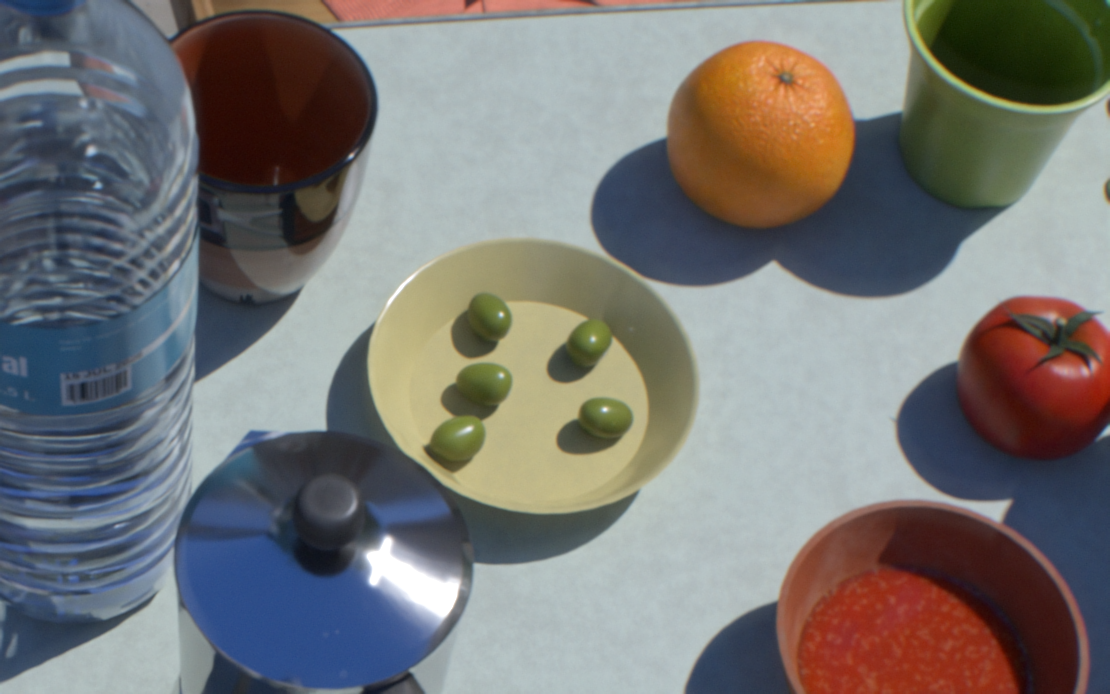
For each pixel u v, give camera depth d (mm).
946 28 1078
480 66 1118
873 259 1076
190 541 814
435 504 820
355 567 800
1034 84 1089
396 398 1025
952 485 1027
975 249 1080
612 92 1113
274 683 797
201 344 1050
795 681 935
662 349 1034
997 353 1001
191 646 825
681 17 1134
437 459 1023
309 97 1029
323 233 1002
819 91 1029
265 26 1005
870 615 979
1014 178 1065
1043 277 1074
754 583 1005
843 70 1123
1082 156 1105
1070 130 1111
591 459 1024
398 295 1033
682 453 1031
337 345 1051
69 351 826
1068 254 1080
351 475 819
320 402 1039
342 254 1072
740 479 1026
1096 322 1008
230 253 1002
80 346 824
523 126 1104
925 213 1088
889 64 1125
